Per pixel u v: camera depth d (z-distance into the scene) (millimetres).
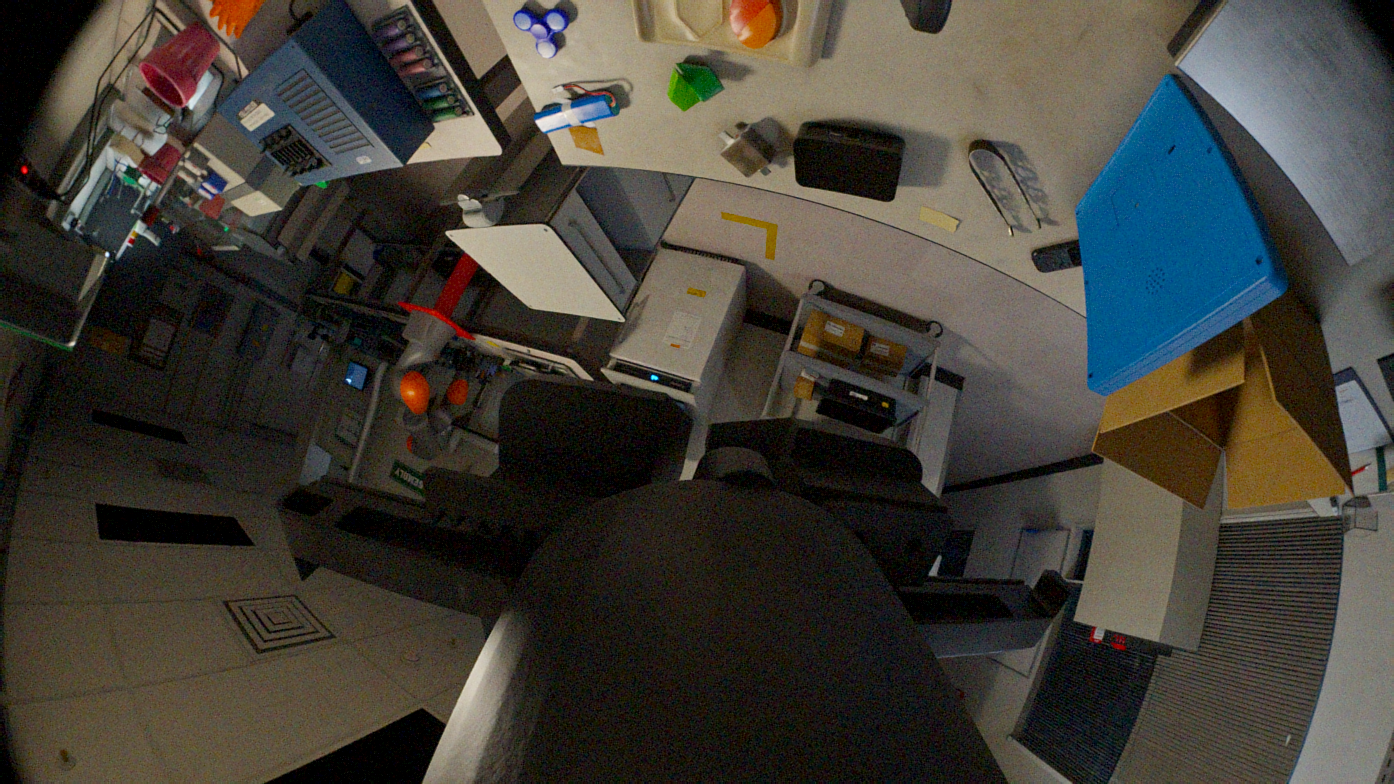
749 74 294
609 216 1035
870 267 1689
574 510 55
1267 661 607
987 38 171
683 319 1909
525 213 768
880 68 244
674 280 1949
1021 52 167
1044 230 334
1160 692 1141
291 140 293
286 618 1215
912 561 65
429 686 1527
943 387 2279
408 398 1520
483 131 429
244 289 2415
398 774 911
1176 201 133
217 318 2168
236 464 2207
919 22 118
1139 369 194
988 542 3564
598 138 430
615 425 65
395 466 2467
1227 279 101
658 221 1135
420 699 1391
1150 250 170
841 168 356
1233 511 1038
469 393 2523
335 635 1402
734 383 2432
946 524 62
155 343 1421
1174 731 945
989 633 67
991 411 2533
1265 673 590
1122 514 1546
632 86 335
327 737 839
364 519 55
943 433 2235
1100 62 132
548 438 64
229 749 461
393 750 1005
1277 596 662
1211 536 1102
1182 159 116
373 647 1535
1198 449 318
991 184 317
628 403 63
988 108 235
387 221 2318
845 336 1964
